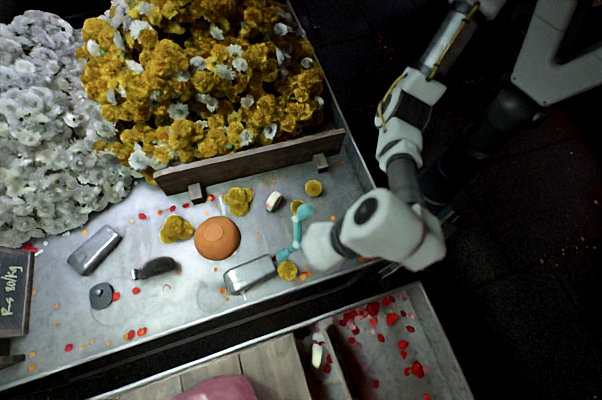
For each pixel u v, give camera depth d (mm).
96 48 762
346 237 434
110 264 793
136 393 582
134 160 769
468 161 905
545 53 592
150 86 724
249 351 617
